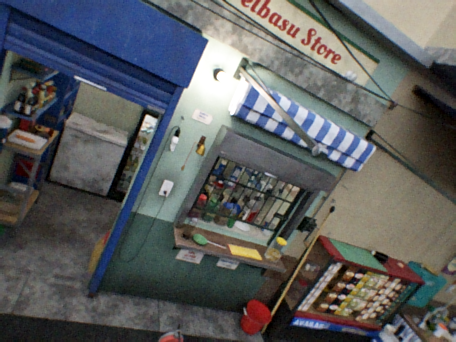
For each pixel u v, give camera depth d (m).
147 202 2.424
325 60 2.204
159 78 1.953
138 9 1.645
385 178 2.899
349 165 2.489
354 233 3.153
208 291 3.047
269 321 3.032
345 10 1.997
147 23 1.684
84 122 3.697
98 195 4.000
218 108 2.206
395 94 2.498
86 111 3.973
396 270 3.168
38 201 3.358
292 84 2.252
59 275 2.657
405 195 3.069
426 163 2.934
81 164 3.725
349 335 3.451
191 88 2.096
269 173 2.454
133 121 4.171
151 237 2.587
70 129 3.510
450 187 3.170
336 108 2.430
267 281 3.182
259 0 1.924
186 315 2.931
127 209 2.315
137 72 1.902
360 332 3.394
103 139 3.611
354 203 2.956
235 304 3.232
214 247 2.490
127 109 4.081
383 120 2.588
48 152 3.384
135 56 1.746
